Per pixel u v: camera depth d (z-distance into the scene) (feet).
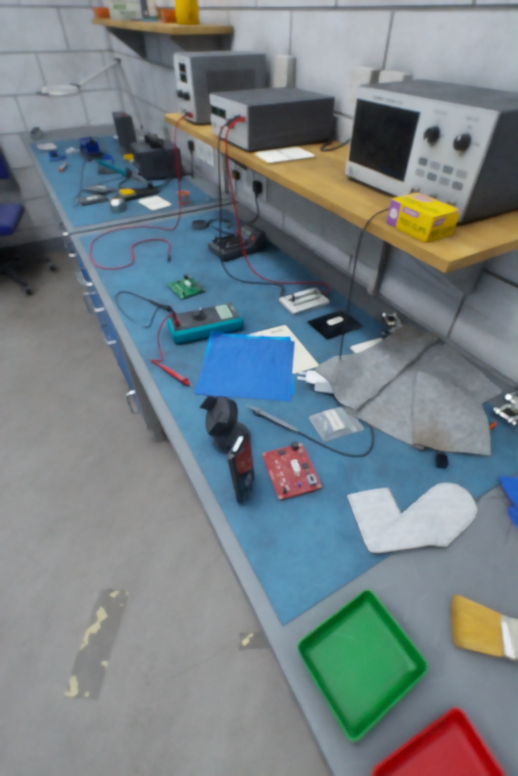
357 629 1.705
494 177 2.010
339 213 2.405
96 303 5.771
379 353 3.037
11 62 7.854
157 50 6.381
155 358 3.042
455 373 2.805
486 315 2.852
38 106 8.437
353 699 1.533
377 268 3.504
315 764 3.297
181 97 4.010
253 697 3.609
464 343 3.101
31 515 4.900
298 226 4.564
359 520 2.059
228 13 4.368
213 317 3.209
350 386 2.746
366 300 3.674
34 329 7.758
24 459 5.510
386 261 3.532
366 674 1.591
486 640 1.650
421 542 1.951
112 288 3.810
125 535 4.712
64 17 7.841
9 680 3.705
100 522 4.832
